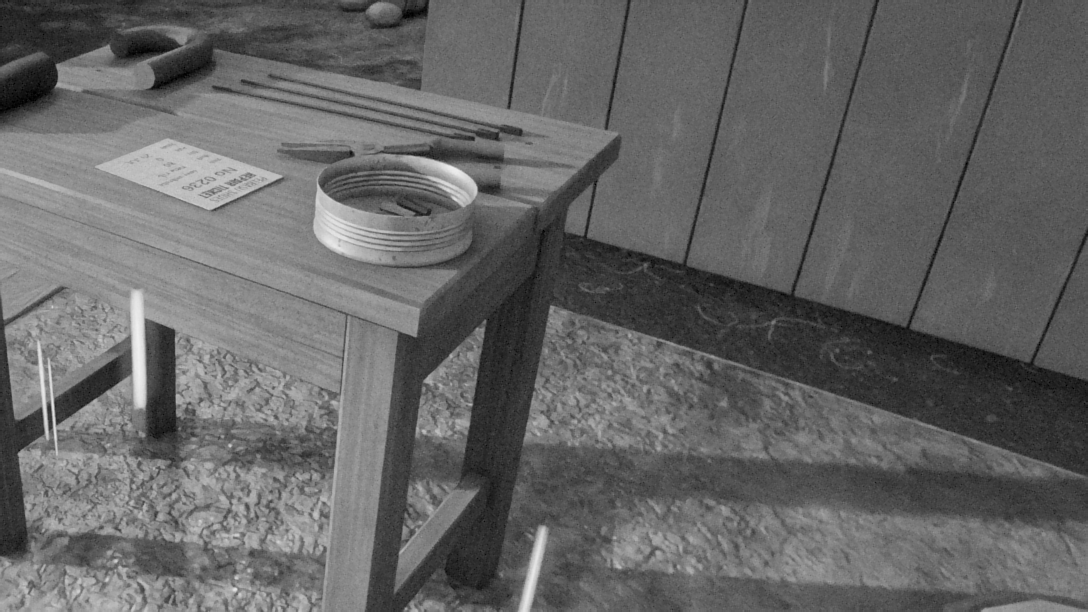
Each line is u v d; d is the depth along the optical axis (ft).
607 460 3.523
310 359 2.083
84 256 2.404
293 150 2.309
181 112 2.610
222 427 3.770
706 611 2.913
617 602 2.962
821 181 4.089
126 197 2.164
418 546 2.602
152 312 2.331
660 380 3.924
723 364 4.002
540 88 4.720
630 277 4.632
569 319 4.335
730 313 4.333
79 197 2.191
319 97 2.650
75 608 3.032
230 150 2.373
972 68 3.583
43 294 4.655
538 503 3.350
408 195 2.092
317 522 3.315
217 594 3.061
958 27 3.562
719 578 3.021
